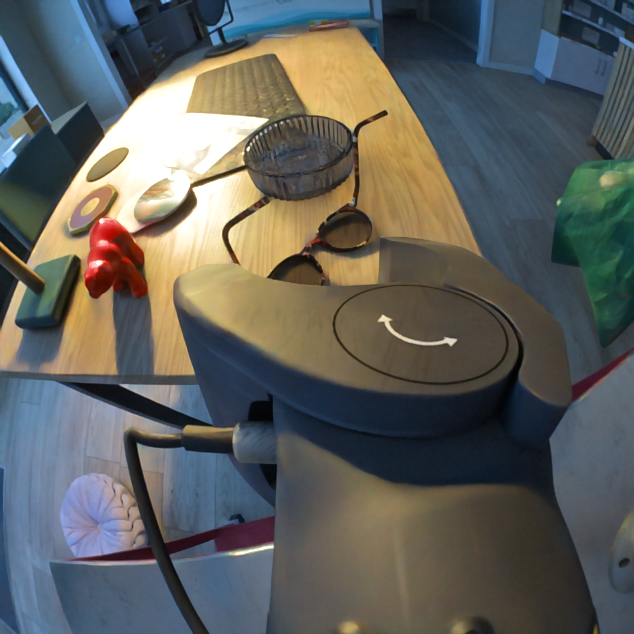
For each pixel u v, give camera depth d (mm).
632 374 225
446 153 1460
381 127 385
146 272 317
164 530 823
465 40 2464
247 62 618
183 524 831
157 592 200
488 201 1267
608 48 1365
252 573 209
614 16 980
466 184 1333
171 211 344
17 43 1175
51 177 725
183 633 177
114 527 716
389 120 393
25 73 1451
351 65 524
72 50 1665
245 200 345
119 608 188
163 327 280
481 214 1235
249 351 61
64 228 404
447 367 52
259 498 855
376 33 1743
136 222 356
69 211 426
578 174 280
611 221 223
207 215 343
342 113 416
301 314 69
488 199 1273
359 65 521
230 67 618
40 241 407
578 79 1691
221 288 86
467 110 1679
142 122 545
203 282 96
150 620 183
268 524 631
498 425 52
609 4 833
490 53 1967
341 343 59
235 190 357
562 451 214
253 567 212
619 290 239
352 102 432
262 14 1792
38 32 1306
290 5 1731
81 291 325
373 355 56
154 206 356
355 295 76
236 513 838
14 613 540
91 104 2285
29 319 292
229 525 714
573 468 203
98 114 2417
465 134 1537
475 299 72
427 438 52
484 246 1156
